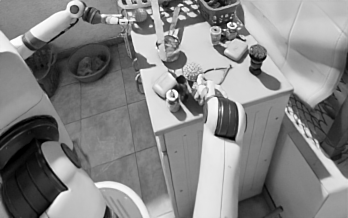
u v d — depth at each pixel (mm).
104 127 1817
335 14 747
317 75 892
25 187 369
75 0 991
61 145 419
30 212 360
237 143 492
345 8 711
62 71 2244
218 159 474
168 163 964
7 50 518
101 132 1792
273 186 1305
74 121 1877
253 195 1415
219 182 461
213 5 1232
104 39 2373
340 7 725
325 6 777
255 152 1113
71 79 2167
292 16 918
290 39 951
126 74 2149
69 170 391
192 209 1284
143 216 1209
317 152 982
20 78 460
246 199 1438
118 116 1869
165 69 988
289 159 1082
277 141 1153
